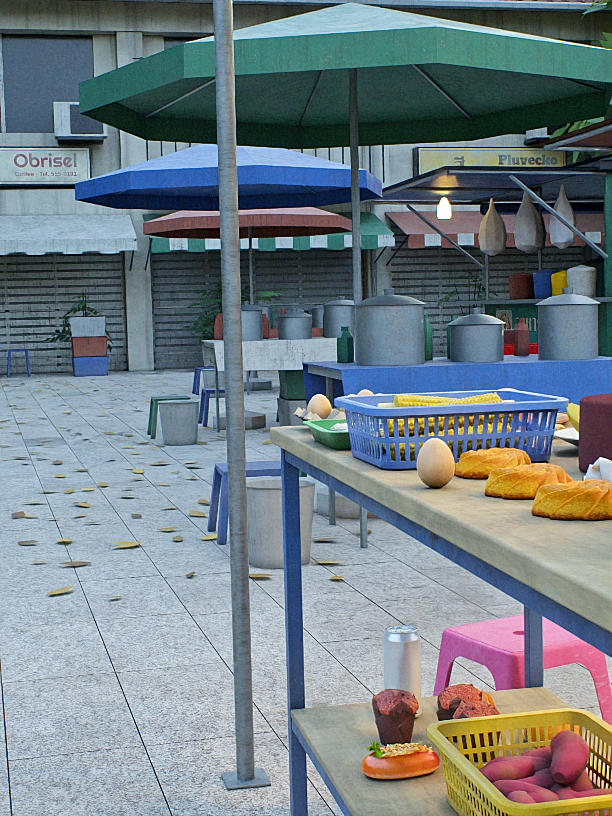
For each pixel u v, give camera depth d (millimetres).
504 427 1648
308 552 4768
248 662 2568
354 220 5834
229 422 2526
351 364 5279
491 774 1759
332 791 1958
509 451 1578
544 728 1881
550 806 1536
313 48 4669
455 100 6649
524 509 1303
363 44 4633
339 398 1774
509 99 6441
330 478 1880
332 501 5587
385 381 4928
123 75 5183
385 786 1897
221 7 2455
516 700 2289
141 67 5048
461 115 6818
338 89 6554
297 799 2289
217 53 2467
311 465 2011
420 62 4601
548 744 1881
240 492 2536
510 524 1218
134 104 6189
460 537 1240
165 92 6132
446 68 6198
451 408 1613
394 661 2178
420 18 5520
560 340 5194
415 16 5552
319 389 5651
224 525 5205
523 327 5678
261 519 4680
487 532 1179
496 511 1295
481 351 5192
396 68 6313
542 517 1253
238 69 4727
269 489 4646
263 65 4709
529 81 6133
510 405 1631
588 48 5025
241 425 2528
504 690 2349
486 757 1860
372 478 1572
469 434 1638
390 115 6840
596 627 981
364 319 5116
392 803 1832
